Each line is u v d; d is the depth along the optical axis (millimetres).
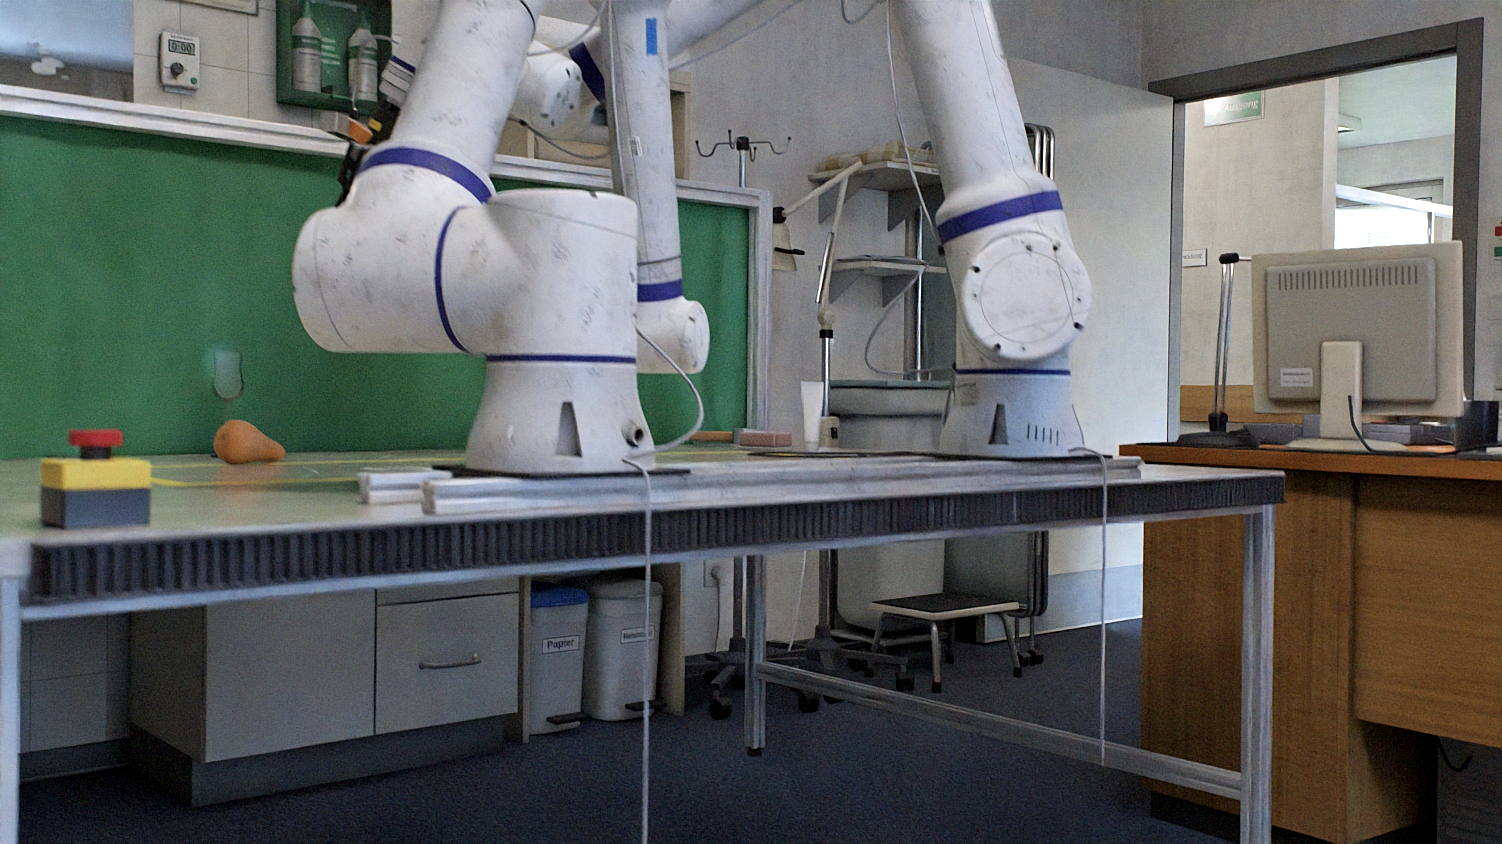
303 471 1977
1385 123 8832
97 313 2342
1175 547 2730
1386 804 2532
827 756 3234
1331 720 2475
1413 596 2374
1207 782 2341
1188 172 6916
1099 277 5070
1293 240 6499
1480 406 2533
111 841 2599
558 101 1851
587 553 1372
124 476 1173
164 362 2406
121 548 1091
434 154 1534
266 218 2522
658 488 1481
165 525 1187
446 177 1528
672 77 3562
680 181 3051
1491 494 2273
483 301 1435
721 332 3211
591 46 1956
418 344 1496
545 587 3495
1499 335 4473
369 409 2640
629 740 3362
